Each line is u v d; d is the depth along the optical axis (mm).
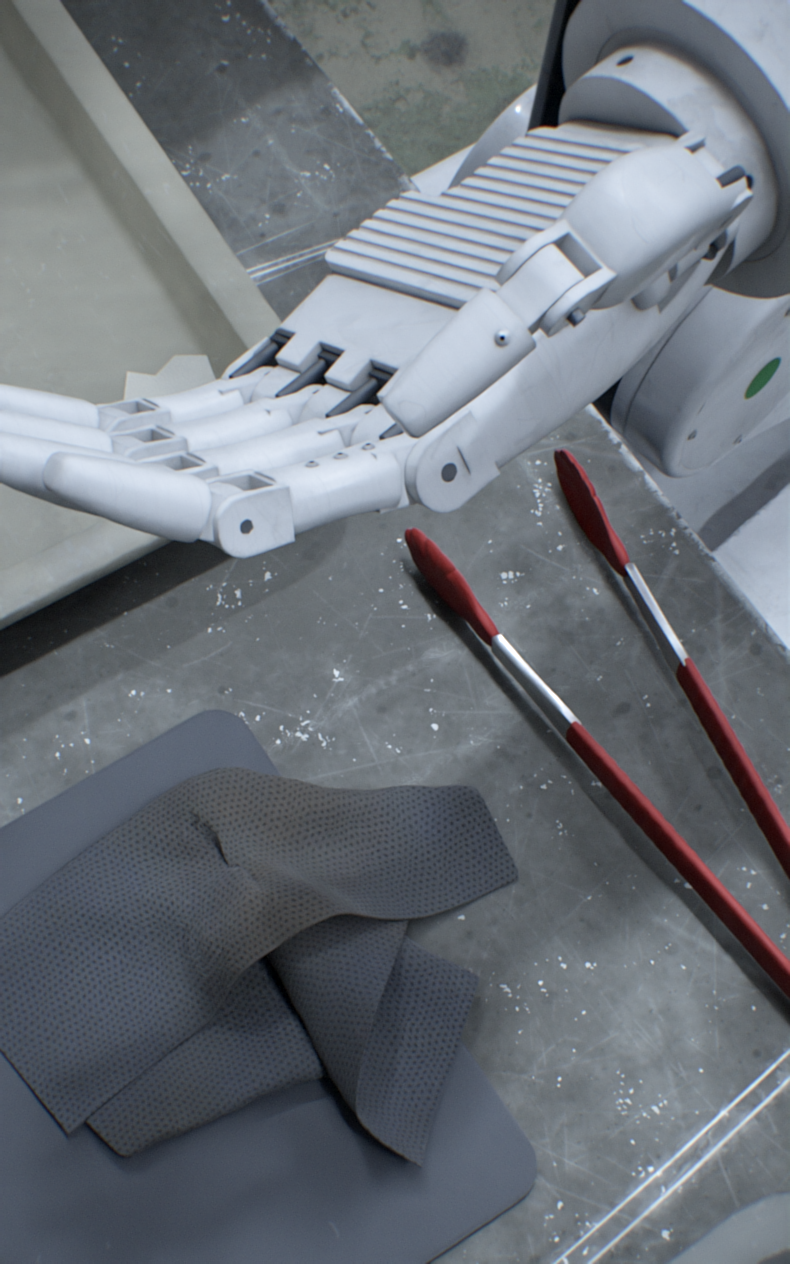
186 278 784
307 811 701
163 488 361
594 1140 678
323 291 441
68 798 720
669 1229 666
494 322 350
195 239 779
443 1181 668
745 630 754
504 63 1952
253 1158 670
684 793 728
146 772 725
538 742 735
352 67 1947
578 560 765
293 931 671
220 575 761
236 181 834
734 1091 685
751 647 751
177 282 793
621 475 780
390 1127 665
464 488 397
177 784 708
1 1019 685
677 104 422
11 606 715
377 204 830
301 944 679
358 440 404
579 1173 673
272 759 731
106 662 746
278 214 827
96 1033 684
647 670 747
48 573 721
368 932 687
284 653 748
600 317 402
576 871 715
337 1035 665
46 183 827
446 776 729
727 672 747
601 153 427
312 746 733
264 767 726
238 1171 669
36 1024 685
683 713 740
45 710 738
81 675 743
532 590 760
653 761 733
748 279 467
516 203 426
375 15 1974
